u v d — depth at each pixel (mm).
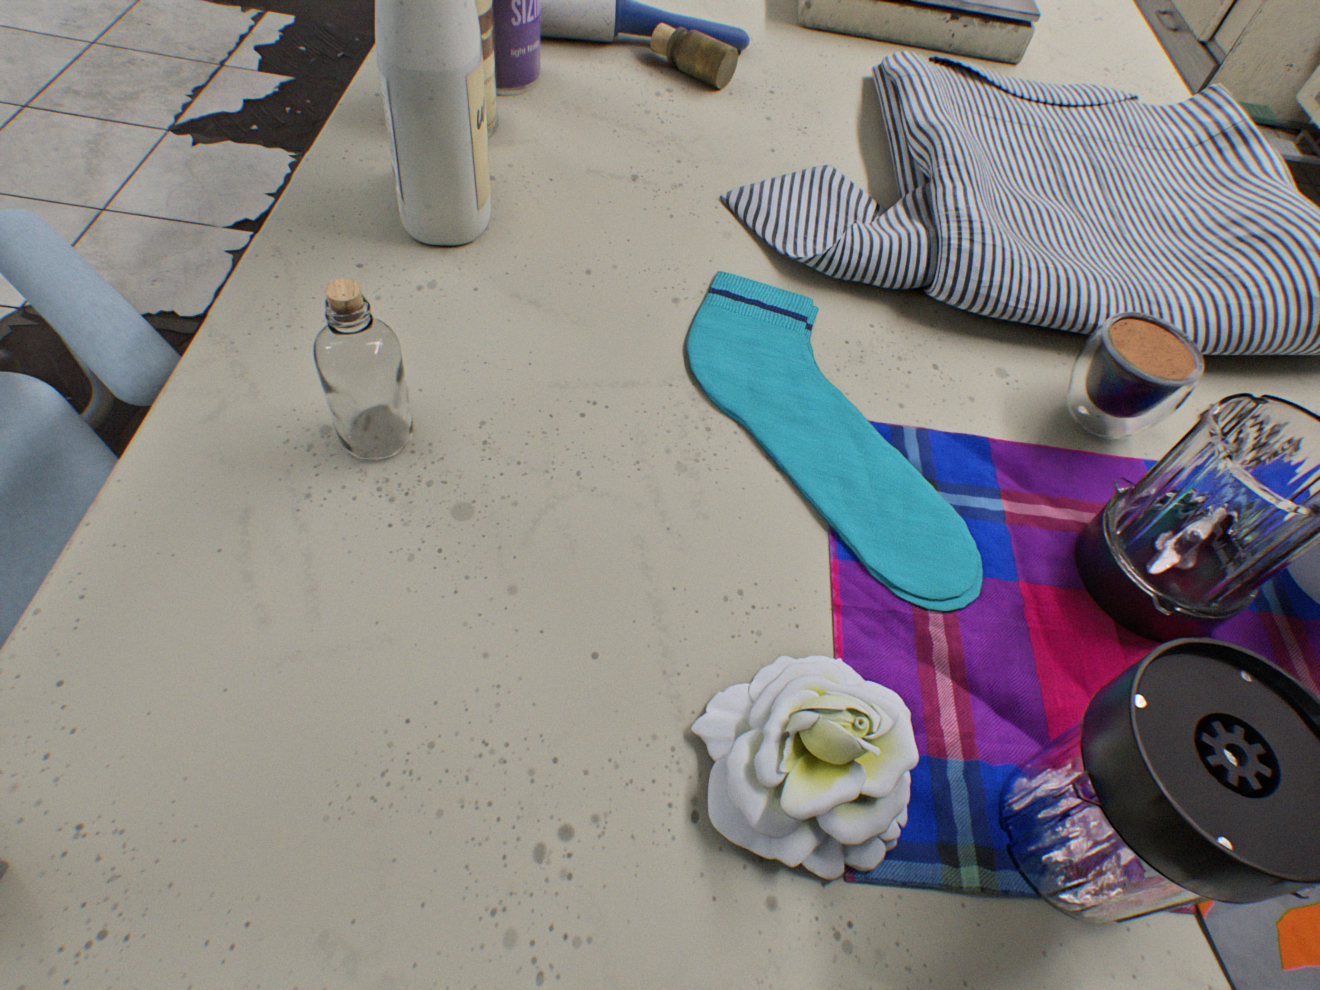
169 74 2165
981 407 520
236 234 1834
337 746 345
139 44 2229
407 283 517
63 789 322
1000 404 524
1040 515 472
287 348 472
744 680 388
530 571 407
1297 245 558
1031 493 481
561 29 711
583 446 459
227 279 1754
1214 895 271
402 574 397
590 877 328
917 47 818
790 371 510
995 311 543
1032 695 402
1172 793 267
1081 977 331
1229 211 621
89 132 1978
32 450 872
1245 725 288
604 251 562
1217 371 575
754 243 589
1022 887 347
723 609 409
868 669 399
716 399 488
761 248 587
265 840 321
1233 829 263
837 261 554
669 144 652
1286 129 2872
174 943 297
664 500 444
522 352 495
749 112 698
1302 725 289
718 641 398
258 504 409
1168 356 479
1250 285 553
